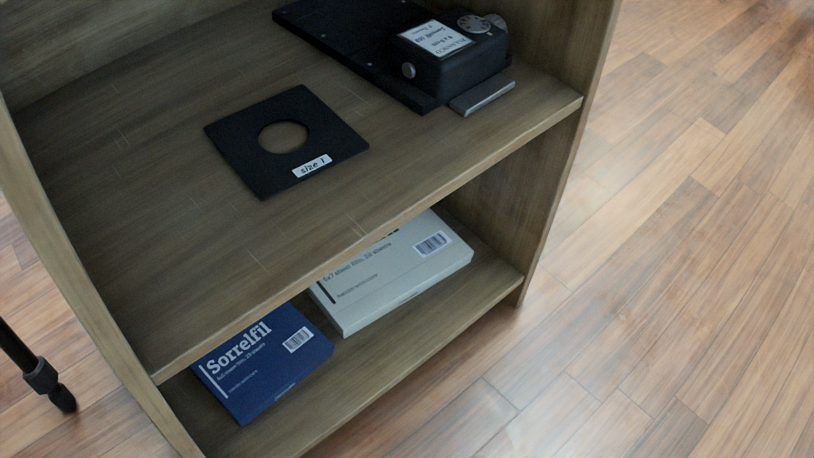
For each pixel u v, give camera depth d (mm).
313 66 538
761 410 695
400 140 477
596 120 1069
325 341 649
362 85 522
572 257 860
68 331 735
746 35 1376
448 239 748
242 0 613
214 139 464
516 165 654
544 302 808
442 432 683
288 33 575
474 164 463
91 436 643
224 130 471
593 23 479
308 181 444
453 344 761
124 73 529
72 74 518
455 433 682
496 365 744
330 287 694
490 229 752
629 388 724
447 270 724
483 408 705
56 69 501
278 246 404
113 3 504
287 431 600
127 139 468
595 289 824
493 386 724
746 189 978
